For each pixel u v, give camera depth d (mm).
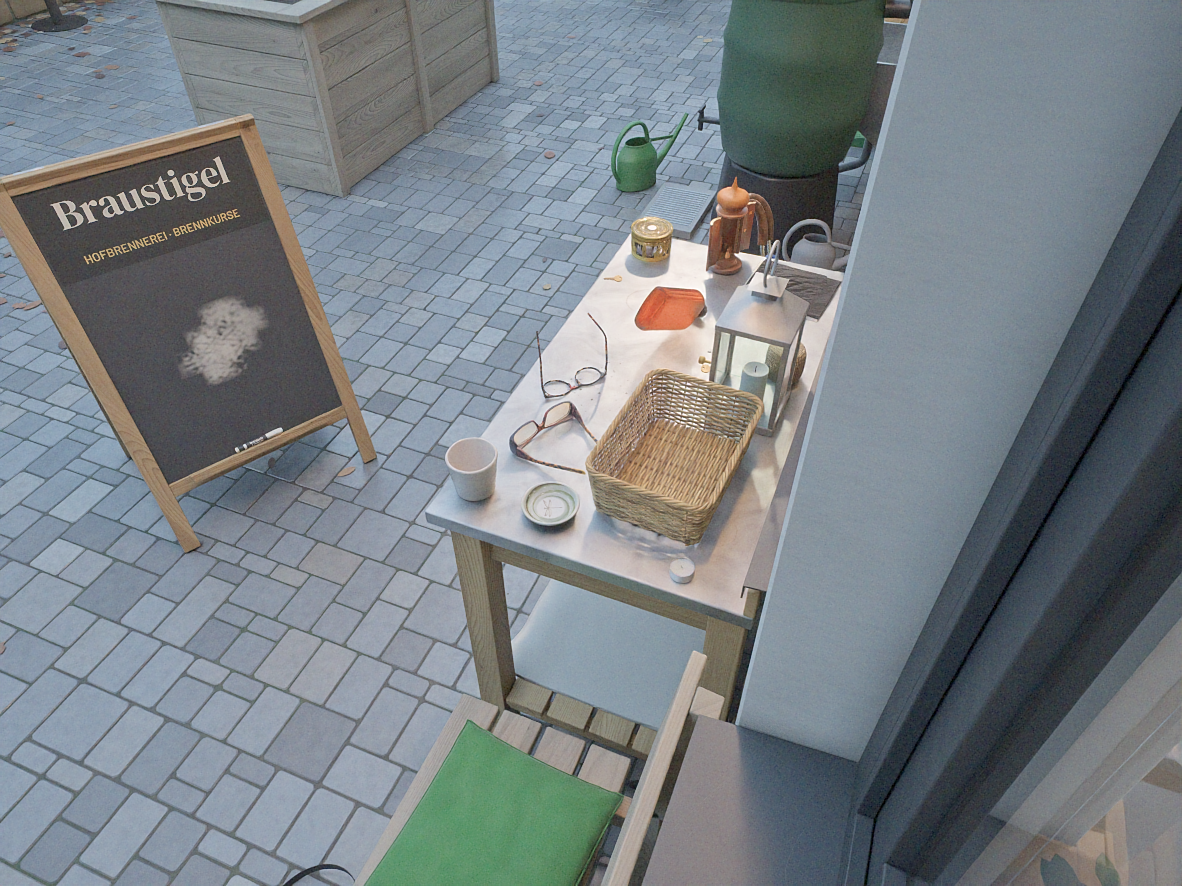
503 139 4301
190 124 4428
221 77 3662
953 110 463
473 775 1354
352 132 3817
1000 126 460
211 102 3777
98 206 1923
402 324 3117
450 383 2865
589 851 1283
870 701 845
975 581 574
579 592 1944
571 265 3417
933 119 470
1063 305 510
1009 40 433
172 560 2310
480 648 1650
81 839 1774
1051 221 481
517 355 2977
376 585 2243
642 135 4329
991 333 539
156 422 2160
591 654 1830
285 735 1936
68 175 1864
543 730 1940
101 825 1795
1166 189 403
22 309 3189
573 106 4609
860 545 708
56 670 2067
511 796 1324
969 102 458
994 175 477
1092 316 468
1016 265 505
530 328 3098
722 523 1346
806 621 802
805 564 750
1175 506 390
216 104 3774
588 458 1301
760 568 1144
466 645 2106
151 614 2181
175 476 2236
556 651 1832
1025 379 551
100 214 1930
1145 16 406
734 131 3160
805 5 2760
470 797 1325
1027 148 462
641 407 1453
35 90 4746
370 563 2298
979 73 447
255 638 2126
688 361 1656
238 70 3601
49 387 2854
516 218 3701
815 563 744
